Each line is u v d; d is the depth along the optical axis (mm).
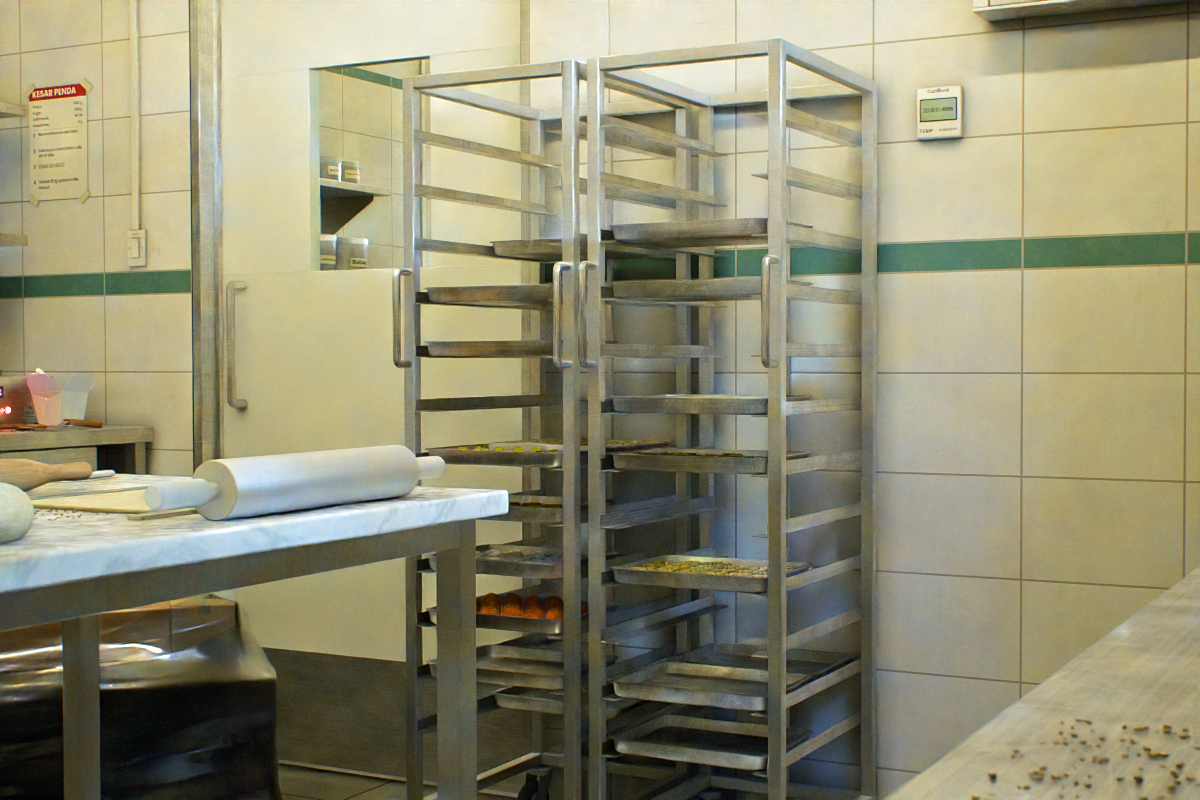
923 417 3251
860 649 3326
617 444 3329
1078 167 3095
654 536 3542
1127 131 3051
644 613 3342
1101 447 3088
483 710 3399
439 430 3890
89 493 2012
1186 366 3012
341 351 4021
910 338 3259
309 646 4092
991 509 3191
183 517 1746
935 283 3232
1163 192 3023
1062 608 3131
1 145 4458
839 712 3351
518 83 3761
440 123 3866
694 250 3346
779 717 2843
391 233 6182
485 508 2057
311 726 4094
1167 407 3030
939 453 3237
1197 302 3000
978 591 3207
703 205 3418
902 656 3284
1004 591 3183
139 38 4210
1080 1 2988
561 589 3656
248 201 4148
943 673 3245
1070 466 3117
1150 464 3047
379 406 3971
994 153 3170
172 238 4175
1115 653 925
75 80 4321
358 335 3996
